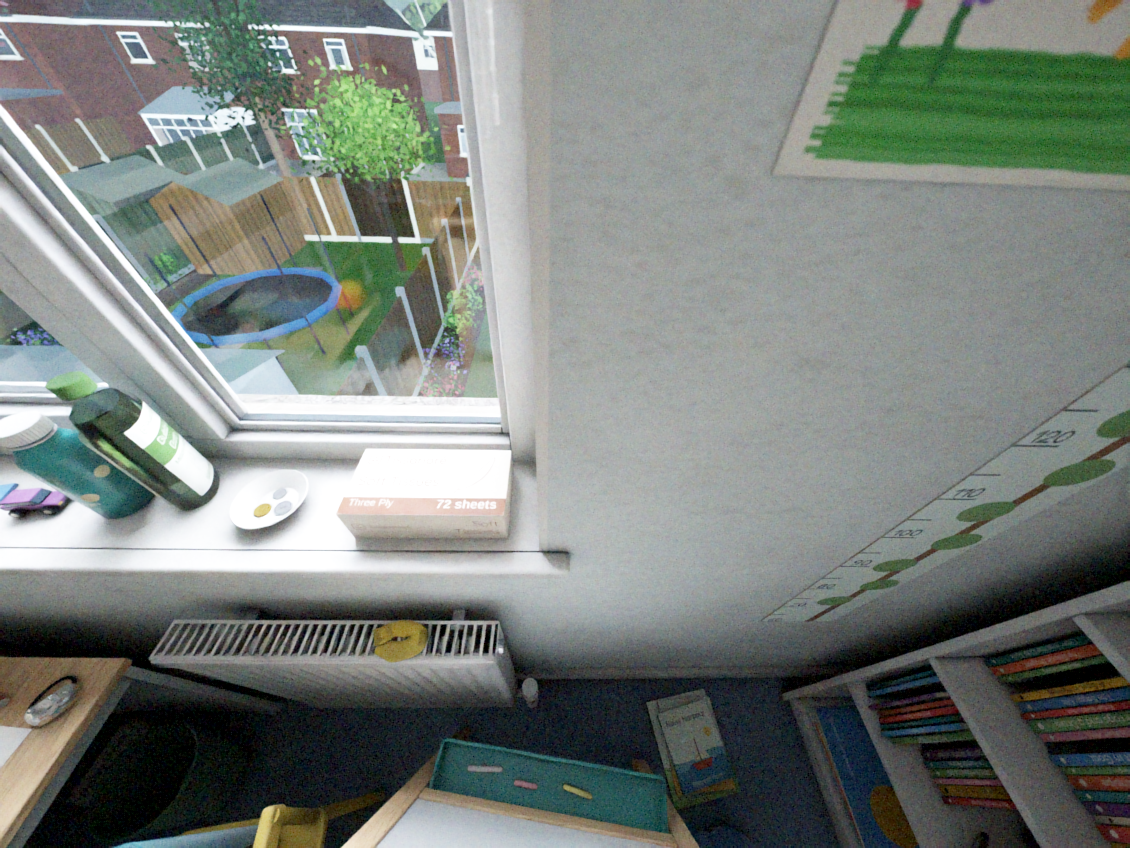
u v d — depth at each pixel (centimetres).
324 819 74.7
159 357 48.7
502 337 45.3
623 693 117.5
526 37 15.7
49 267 38.5
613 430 34.1
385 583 61.3
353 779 101.7
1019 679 66.4
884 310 25.4
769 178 19.6
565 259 22.6
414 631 62.5
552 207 20.5
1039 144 18.4
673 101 17.3
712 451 36.5
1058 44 15.8
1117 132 18.1
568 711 113.8
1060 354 28.2
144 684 73.7
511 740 108.6
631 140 18.4
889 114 17.5
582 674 113.9
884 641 93.9
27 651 94.7
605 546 51.8
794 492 42.1
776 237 21.8
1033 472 39.4
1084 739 57.9
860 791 95.4
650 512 45.1
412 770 103.4
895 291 24.3
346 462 62.6
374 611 72.0
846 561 56.3
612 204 20.5
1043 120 17.7
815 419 33.3
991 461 37.9
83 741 61.9
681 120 17.8
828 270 23.3
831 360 28.5
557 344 27.2
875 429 34.4
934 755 79.5
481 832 59.6
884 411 32.6
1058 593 68.7
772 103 17.4
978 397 31.5
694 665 113.0
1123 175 19.4
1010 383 30.3
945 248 22.3
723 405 31.9
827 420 33.4
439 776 74.0
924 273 23.5
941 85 16.8
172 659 59.3
